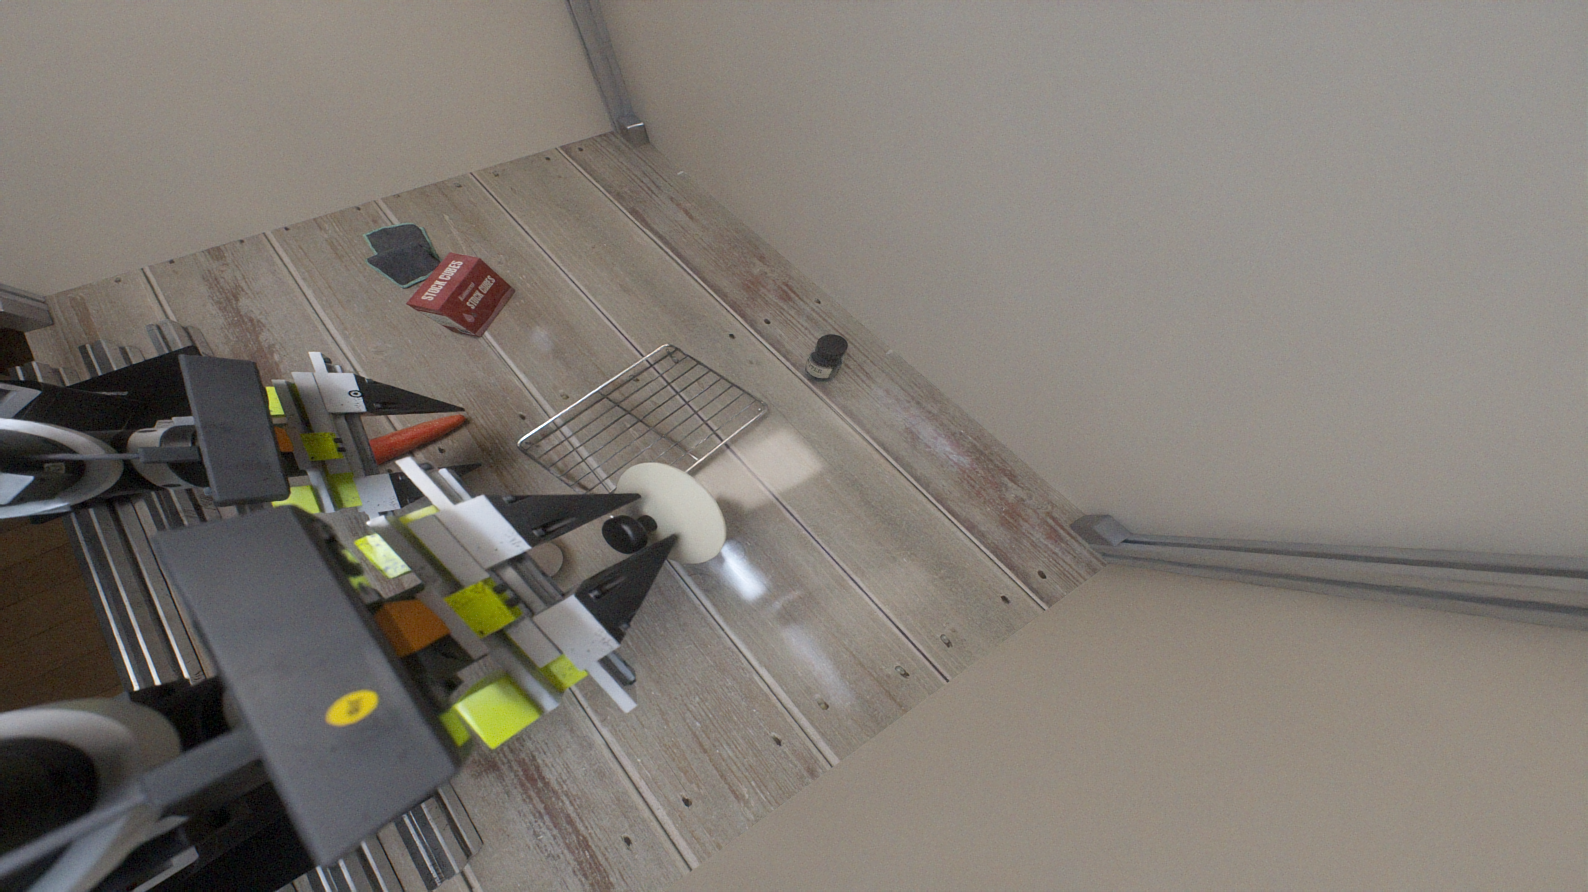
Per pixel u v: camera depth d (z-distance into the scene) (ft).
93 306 1.673
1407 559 0.798
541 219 1.957
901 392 1.703
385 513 0.975
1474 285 0.545
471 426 1.561
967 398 1.607
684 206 2.031
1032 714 1.024
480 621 0.471
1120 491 1.321
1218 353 0.832
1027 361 1.237
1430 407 0.656
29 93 1.248
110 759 0.300
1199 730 0.783
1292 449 0.851
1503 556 0.705
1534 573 0.672
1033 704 1.052
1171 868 0.618
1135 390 1.031
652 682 1.281
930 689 1.310
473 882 1.094
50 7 1.144
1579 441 0.568
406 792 0.283
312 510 0.853
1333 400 0.743
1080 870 0.673
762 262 1.923
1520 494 0.647
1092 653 1.113
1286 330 0.725
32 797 0.265
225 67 1.385
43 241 1.540
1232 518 1.075
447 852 1.042
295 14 1.359
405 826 1.055
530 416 1.587
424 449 1.519
